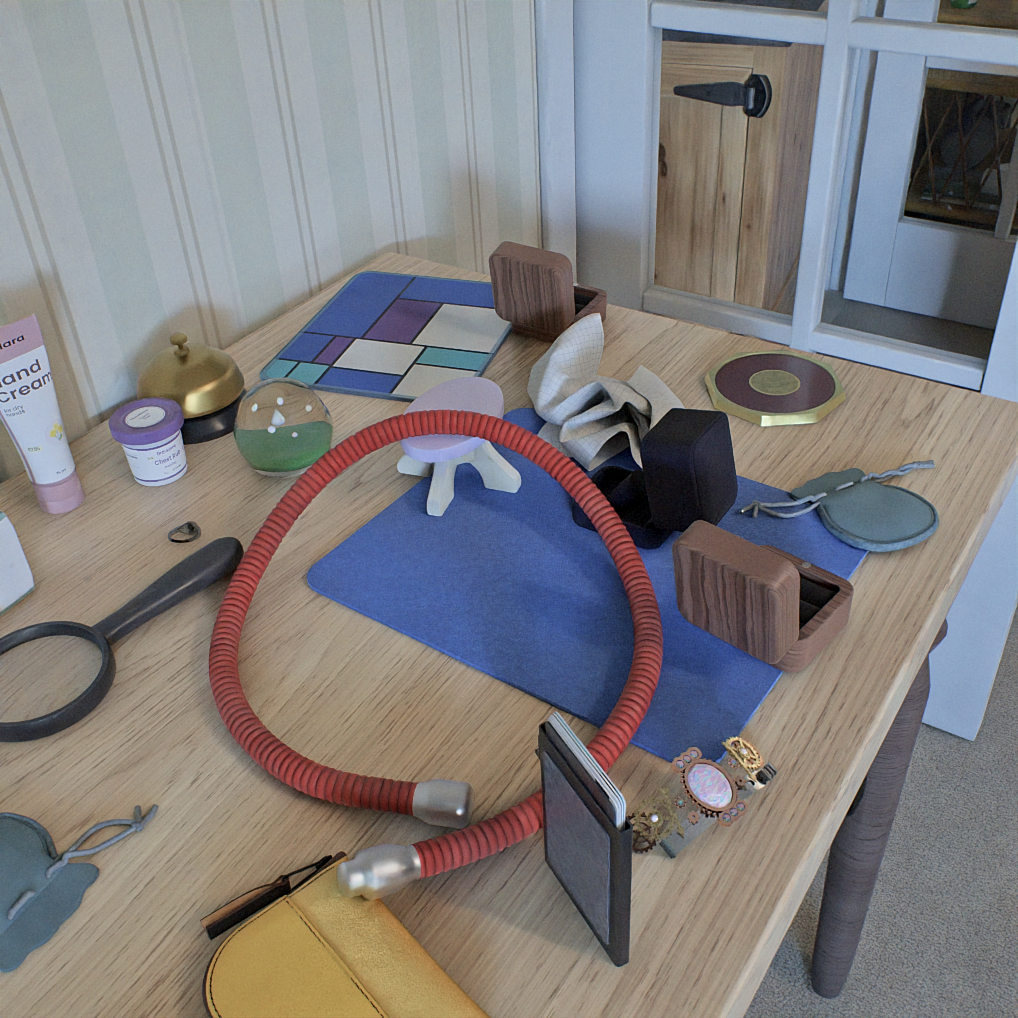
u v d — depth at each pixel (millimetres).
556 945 493
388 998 460
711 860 523
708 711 593
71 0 763
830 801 547
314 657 646
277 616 676
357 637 657
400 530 733
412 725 600
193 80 869
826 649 630
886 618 648
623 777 565
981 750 1516
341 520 750
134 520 762
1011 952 1281
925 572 678
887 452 781
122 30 803
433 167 1155
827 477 752
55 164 790
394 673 632
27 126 764
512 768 573
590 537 717
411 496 762
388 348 933
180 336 825
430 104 1120
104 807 566
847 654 626
